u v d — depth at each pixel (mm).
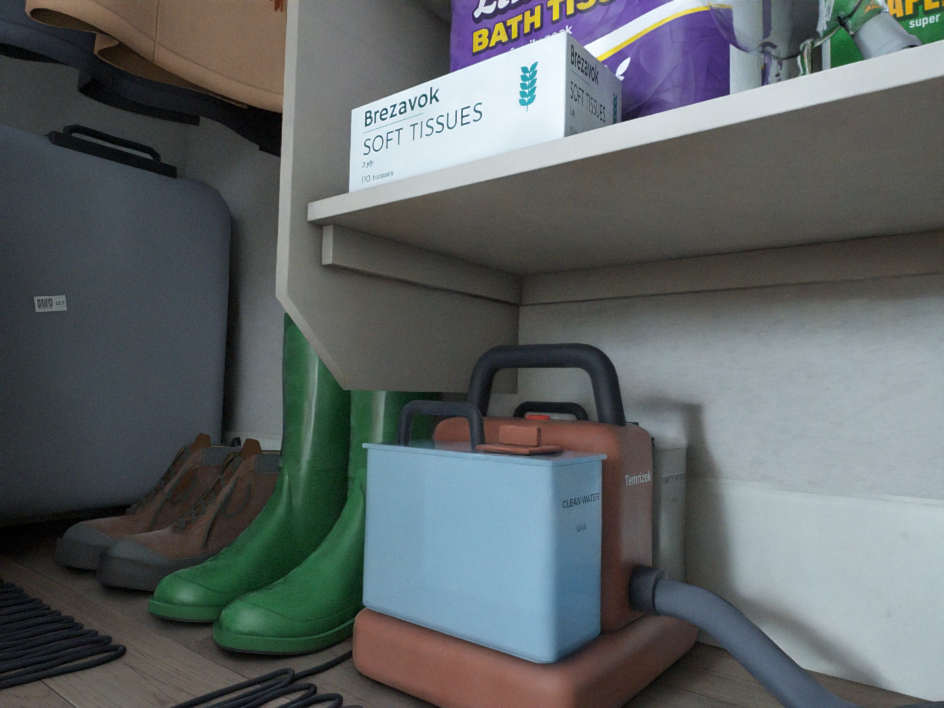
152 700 574
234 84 758
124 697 578
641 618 614
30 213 1014
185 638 717
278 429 1273
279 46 795
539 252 761
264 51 785
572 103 481
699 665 675
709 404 763
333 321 669
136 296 1139
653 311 813
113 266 1110
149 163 1168
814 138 412
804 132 403
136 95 773
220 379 1266
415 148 564
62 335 1046
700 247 717
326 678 625
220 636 665
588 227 642
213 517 940
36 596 846
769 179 490
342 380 687
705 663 681
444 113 545
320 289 656
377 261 697
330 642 698
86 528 960
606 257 780
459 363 828
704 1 537
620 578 577
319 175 658
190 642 706
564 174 490
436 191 540
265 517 878
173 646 694
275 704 572
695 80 535
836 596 659
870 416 663
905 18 538
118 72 751
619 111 545
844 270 669
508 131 503
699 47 536
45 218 1031
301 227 640
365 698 587
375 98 722
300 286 637
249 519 985
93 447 1079
